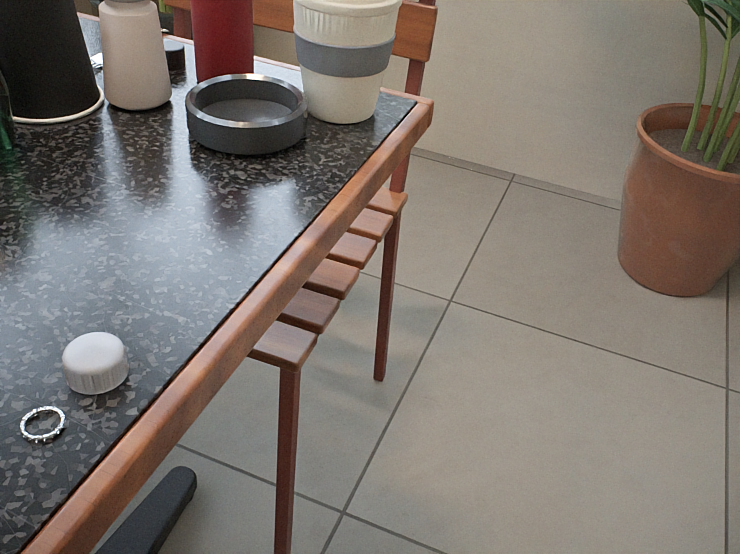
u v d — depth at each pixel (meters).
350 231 1.035
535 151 2.065
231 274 0.458
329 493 1.208
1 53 0.564
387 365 1.456
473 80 2.018
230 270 0.461
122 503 0.346
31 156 0.550
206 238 0.486
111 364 0.368
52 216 0.491
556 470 1.286
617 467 1.303
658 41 1.784
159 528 1.076
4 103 0.588
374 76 0.615
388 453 1.284
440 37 1.986
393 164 0.622
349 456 1.271
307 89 0.628
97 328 0.410
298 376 0.856
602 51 1.846
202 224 0.499
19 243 0.465
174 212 0.507
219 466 1.232
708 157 1.595
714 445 1.363
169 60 0.688
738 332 1.634
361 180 0.564
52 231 0.478
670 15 1.742
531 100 1.987
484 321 1.589
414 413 1.362
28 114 0.587
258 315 0.437
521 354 1.515
